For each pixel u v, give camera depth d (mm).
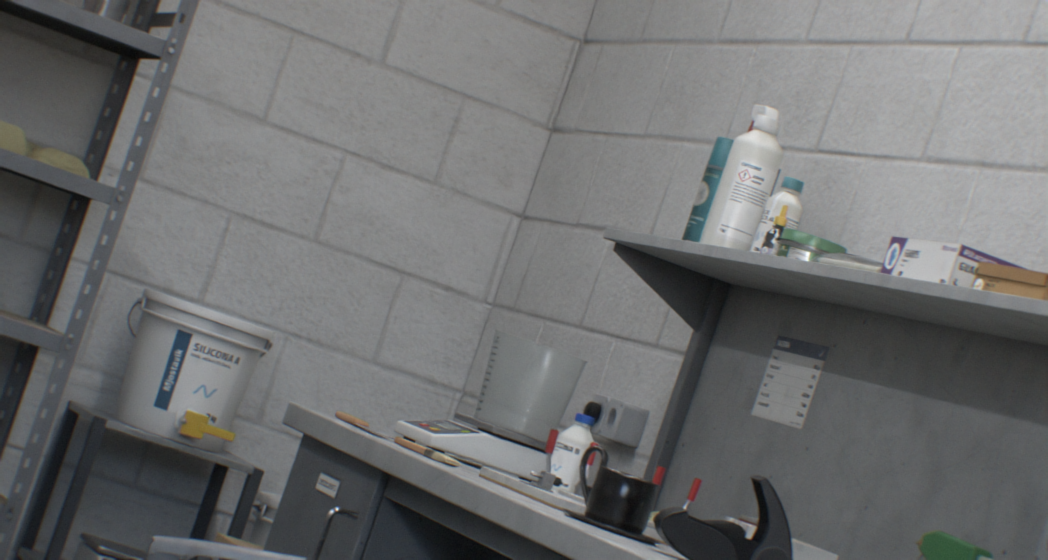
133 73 6096
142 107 6154
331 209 6305
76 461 6163
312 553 4781
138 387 5945
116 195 5743
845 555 4554
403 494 4526
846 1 5295
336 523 4721
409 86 6341
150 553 3645
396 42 6324
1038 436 4157
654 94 5983
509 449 4889
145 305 5993
